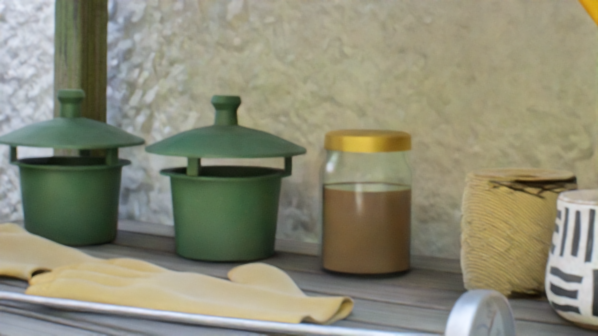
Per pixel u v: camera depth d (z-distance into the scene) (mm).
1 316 763
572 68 1022
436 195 1088
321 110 1152
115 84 1288
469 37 1072
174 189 1002
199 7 1228
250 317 748
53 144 1014
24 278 876
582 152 1017
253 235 994
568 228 761
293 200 1168
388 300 857
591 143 1013
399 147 942
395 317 800
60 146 1014
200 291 807
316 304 795
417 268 990
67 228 1039
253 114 1193
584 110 1016
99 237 1055
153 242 1085
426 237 1093
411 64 1102
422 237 1095
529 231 855
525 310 825
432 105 1091
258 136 1001
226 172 1070
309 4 1159
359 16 1130
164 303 766
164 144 993
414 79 1100
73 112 1071
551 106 1032
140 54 1269
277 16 1178
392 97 1112
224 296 809
